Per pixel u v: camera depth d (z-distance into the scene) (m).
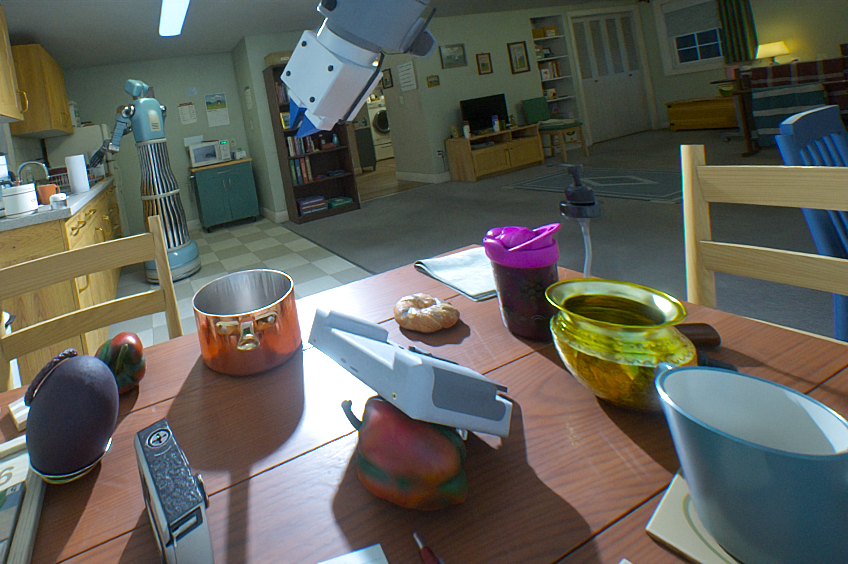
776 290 1.619
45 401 0.386
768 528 0.224
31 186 1.547
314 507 0.325
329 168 4.476
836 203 0.553
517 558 0.266
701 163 0.678
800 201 0.583
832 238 0.883
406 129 5.308
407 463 0.296
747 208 2.499
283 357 0.529
